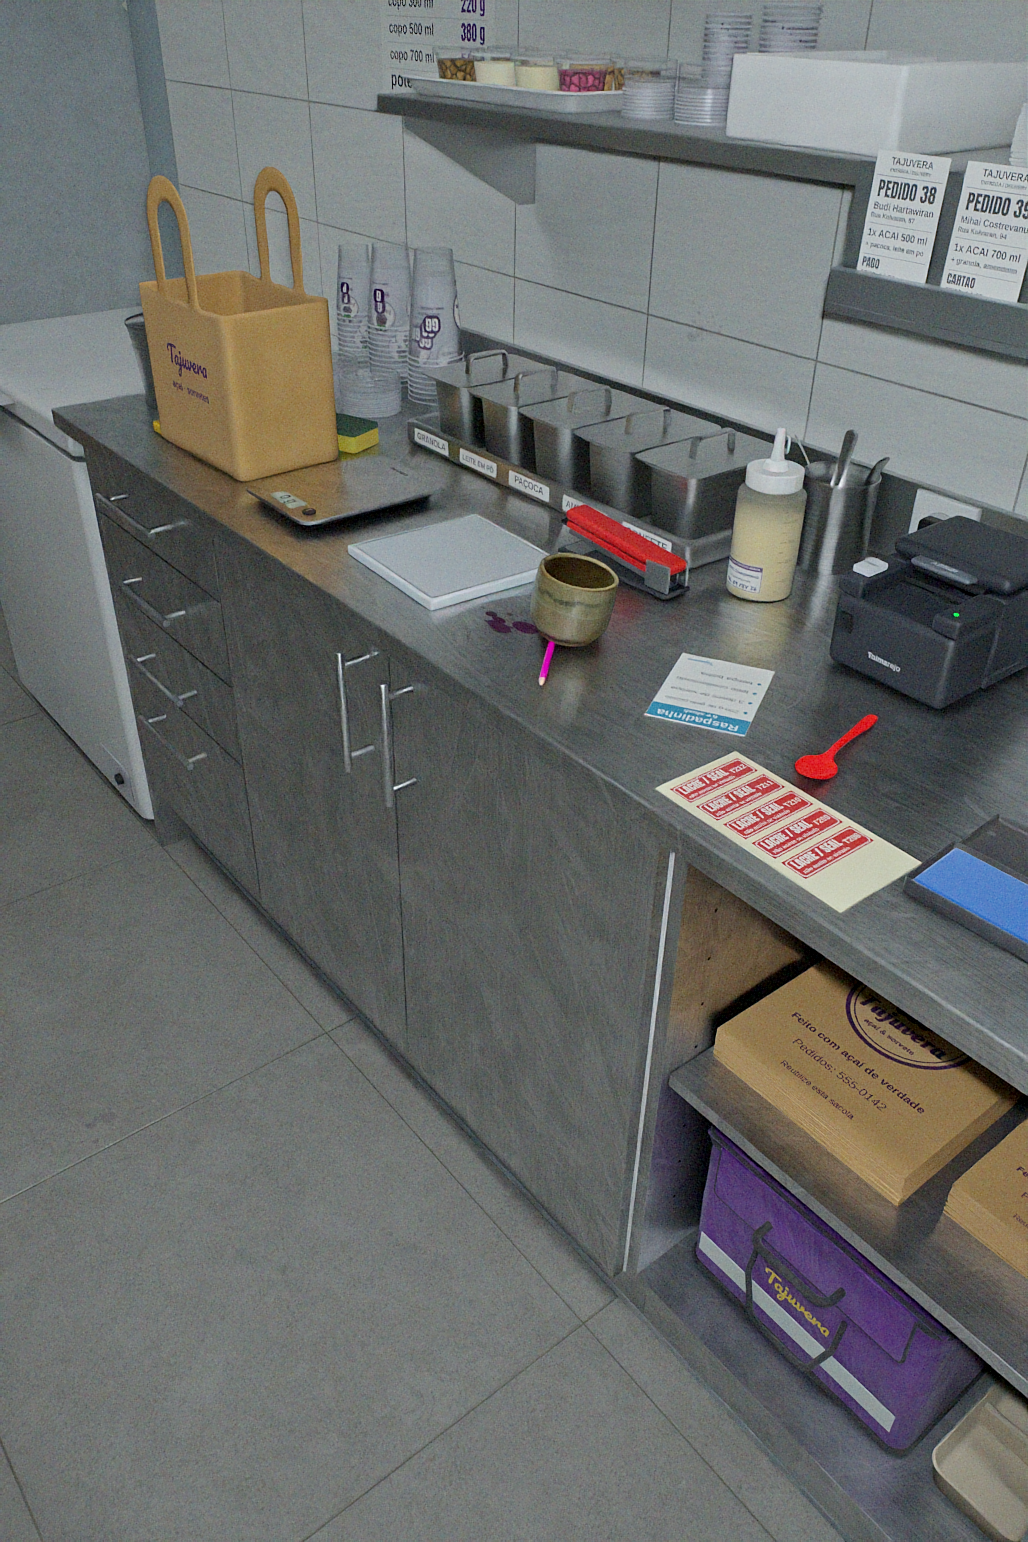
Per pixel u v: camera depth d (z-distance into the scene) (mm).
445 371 1725
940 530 1207
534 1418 1460
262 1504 1372
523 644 1244
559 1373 1508
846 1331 1256
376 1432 1443
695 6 1416
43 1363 1507
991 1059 796
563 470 1571
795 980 1312
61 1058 1932
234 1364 1510
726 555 1436
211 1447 1425
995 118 1082
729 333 1544
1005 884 900
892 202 1009
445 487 1627
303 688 1582
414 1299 1589
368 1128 1825
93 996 2051
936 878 905
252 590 1605
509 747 1221
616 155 1592
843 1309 1232
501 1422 1455
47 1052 1942
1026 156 986
